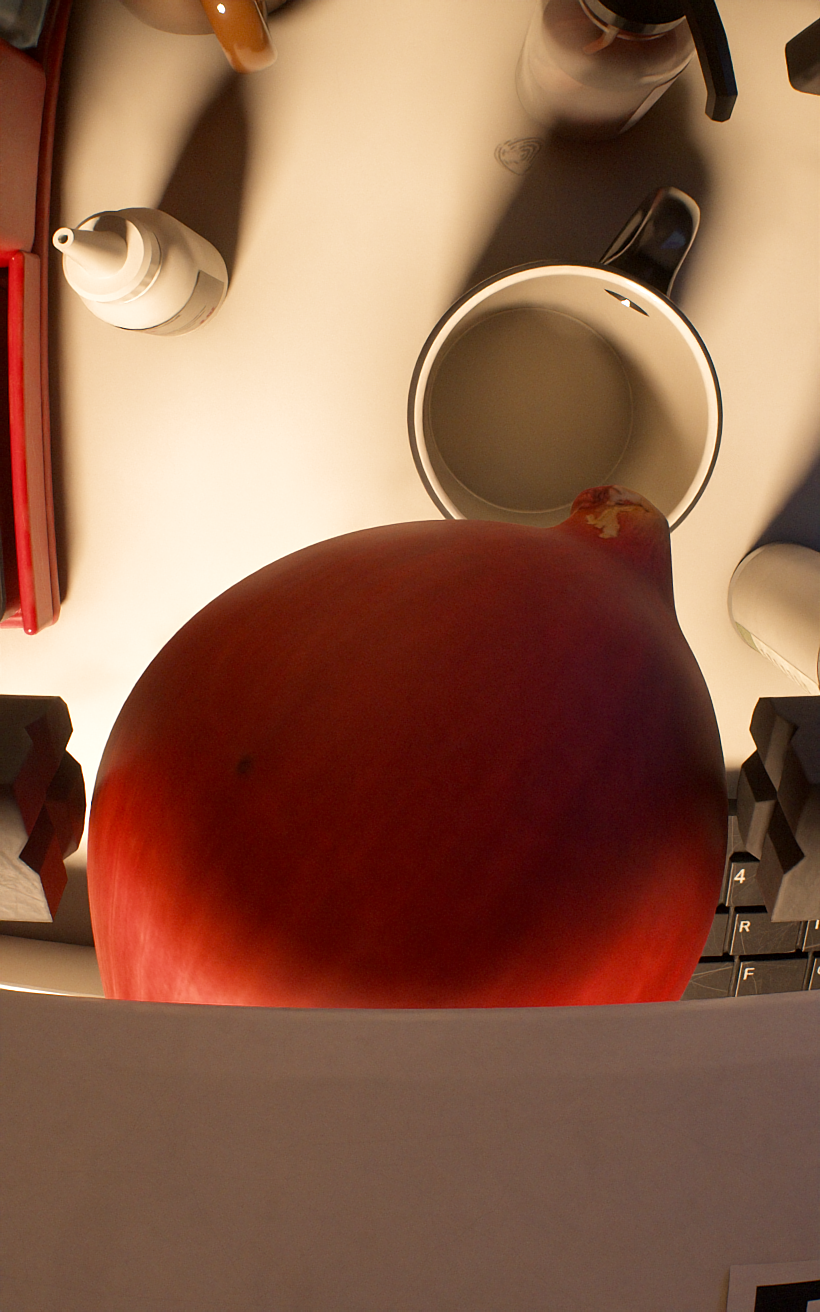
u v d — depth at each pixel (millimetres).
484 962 87
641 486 306
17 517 324
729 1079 53
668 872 96
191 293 289
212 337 343
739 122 324
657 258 257
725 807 109
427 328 343
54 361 344
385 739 89
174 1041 56
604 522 127
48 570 345
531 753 91
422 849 86
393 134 327
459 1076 54
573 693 95
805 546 358
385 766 88
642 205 286
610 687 97
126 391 347
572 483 350
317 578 104
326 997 87
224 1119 51
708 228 335
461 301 251
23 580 329
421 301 341
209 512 358
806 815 92
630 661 101
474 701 92
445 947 86
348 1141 50
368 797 88
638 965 94
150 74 319
